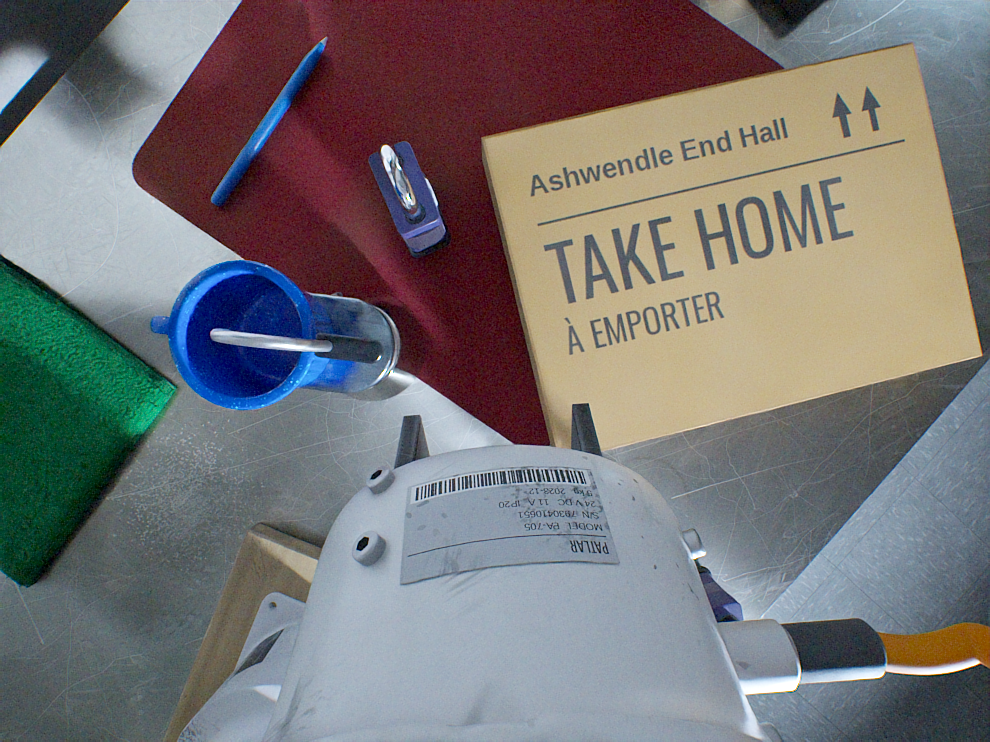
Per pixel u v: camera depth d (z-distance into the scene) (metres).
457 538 0.078
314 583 0.088
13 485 0.347
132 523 0.359
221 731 0.268
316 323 0.260
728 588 0.365
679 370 0.324
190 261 0.357
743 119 0.321
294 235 0.354
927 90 0.362
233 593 0.343
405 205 0.279
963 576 1.261
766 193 0.323
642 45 0.355
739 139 0.321
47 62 0.360
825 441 0.364
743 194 0.322
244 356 0.290
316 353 0.239
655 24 0.355
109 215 0.356
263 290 0.285
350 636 0.071
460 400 0.357
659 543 0.084
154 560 0.360
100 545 0.359
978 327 0.365
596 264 0.321
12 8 0.321
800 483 0.364
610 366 0.322
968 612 1.262
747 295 0.324
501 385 0.357
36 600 0.359
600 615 0.068
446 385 0.357
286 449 0.360
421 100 0.354
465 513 0.081
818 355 0.326
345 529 0.091
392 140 0.354
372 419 0.360
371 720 0.058
